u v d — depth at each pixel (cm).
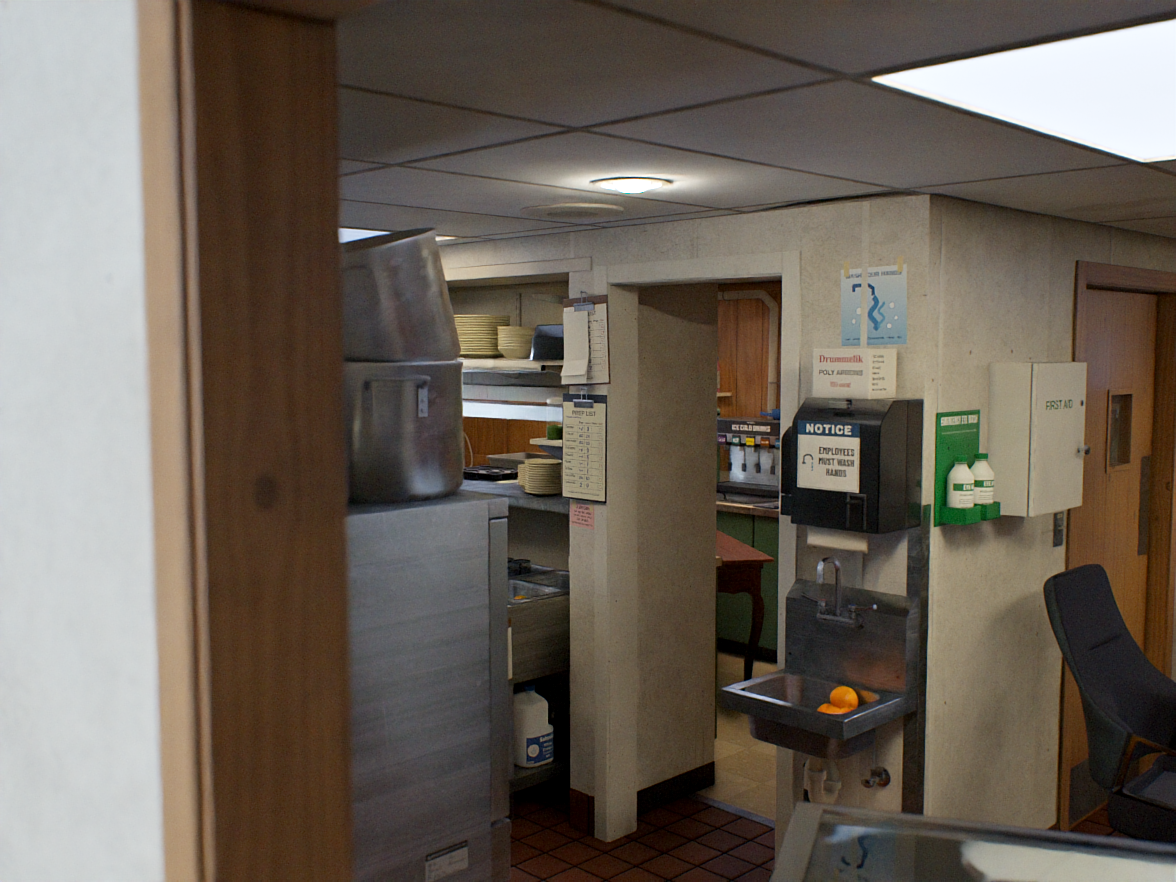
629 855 415.6
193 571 86.4
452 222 386.2
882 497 313.1
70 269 100.9
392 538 224.4
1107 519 442.7
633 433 423.0
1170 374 465.2
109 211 94.4
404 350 232.8
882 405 315.4
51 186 102.8
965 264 337.8
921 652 332.3
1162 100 203.3
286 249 89.7
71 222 100.1
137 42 86.3
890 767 340.6
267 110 87.9
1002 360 357.9
